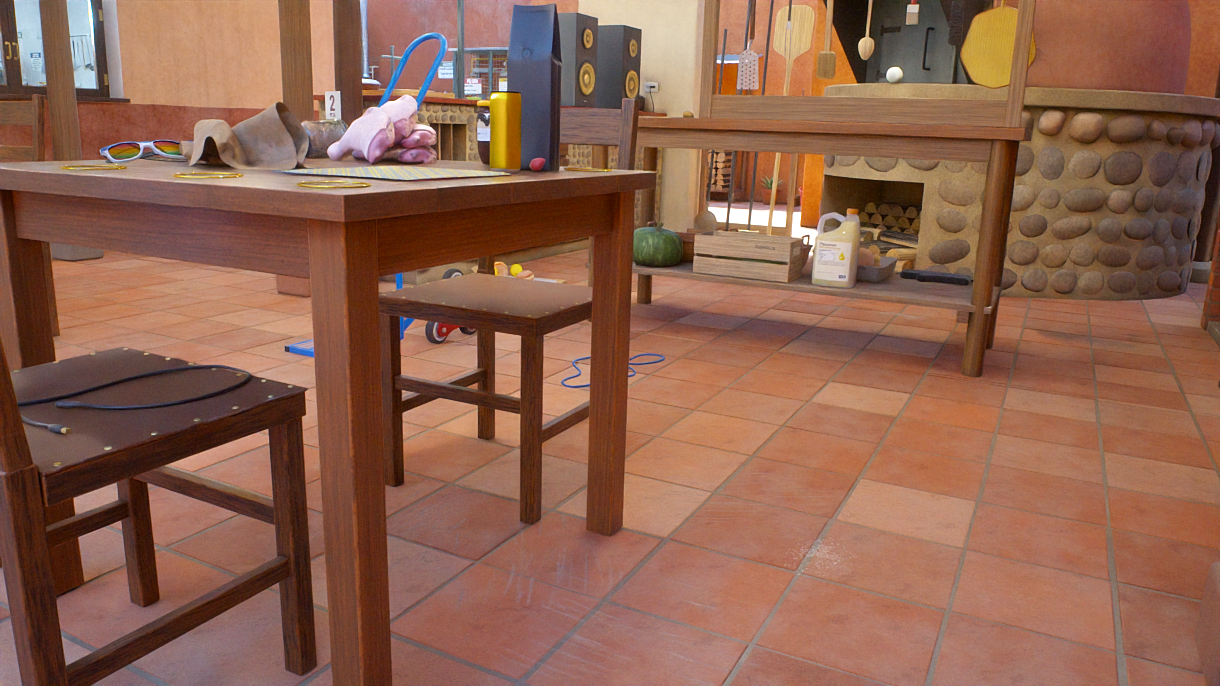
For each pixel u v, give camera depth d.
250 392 1.220
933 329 3.901
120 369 1.309
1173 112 4.555
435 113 4.465
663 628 1.493
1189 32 4.930
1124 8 4.612
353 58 4.250
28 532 0.922
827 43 3.245
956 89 4.538
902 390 2.943
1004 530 1.906
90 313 3.698
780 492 2.078
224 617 1.479
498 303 1.883
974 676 1.380
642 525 1.882
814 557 1.761
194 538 1.753
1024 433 2.547
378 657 1.188
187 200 1.097
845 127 3.161
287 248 1.098
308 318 3.729
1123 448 2.443
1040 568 1.738
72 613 1.469
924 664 1.409
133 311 3.758
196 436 1.094
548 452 2.287
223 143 1.380
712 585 1.641
